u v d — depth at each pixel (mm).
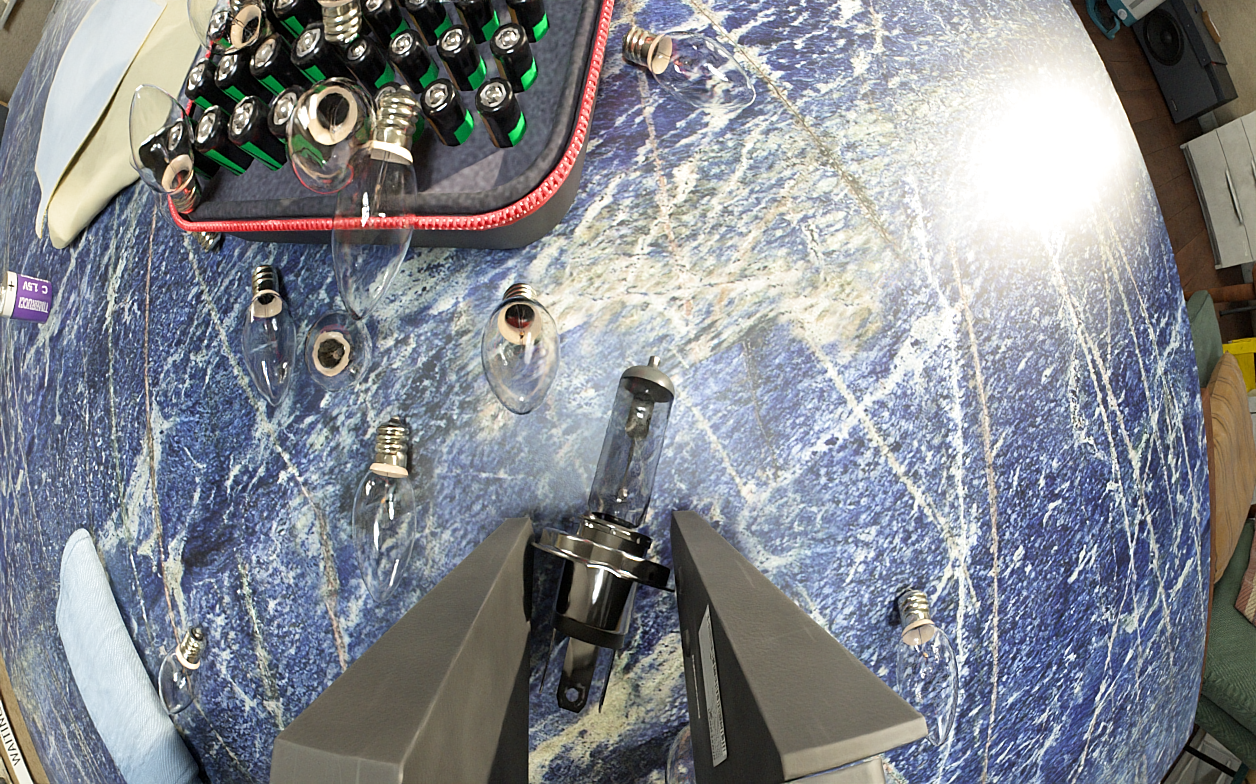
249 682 145
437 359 152
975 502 164
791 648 66
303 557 148
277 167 115
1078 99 171
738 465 158
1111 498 170
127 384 140
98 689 110
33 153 121
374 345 150
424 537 151
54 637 128
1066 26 171
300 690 147
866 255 161
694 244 157
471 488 152
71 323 134
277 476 147
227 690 144
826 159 160
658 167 156
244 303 146
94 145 129
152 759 115
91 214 127
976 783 165
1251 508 660
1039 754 168
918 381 162
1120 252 171
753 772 54
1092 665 170
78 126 118
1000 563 165
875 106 161
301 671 147
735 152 158
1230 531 527
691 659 107
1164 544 174
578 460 155
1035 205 167
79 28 105
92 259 136
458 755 58
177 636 142
